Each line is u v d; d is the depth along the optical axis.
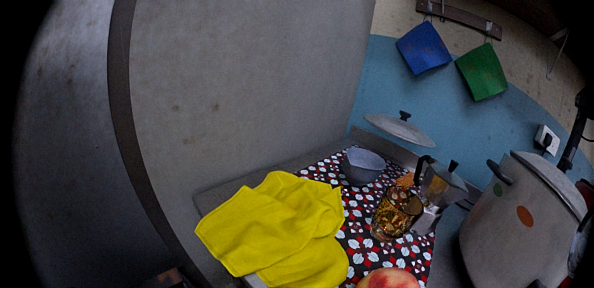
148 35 0.125
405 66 0.511
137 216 0.206
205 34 0.193
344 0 0.362
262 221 0.269
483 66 0.278
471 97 0.373
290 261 0.212
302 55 0.371
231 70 0.264
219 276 0.503
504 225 0.121
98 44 0.065
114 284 0.145
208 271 0.442
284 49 0.325
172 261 0.303
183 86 0.211
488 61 0.257
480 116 0.365
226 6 0.188
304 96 0.449
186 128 0.247
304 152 0.578
